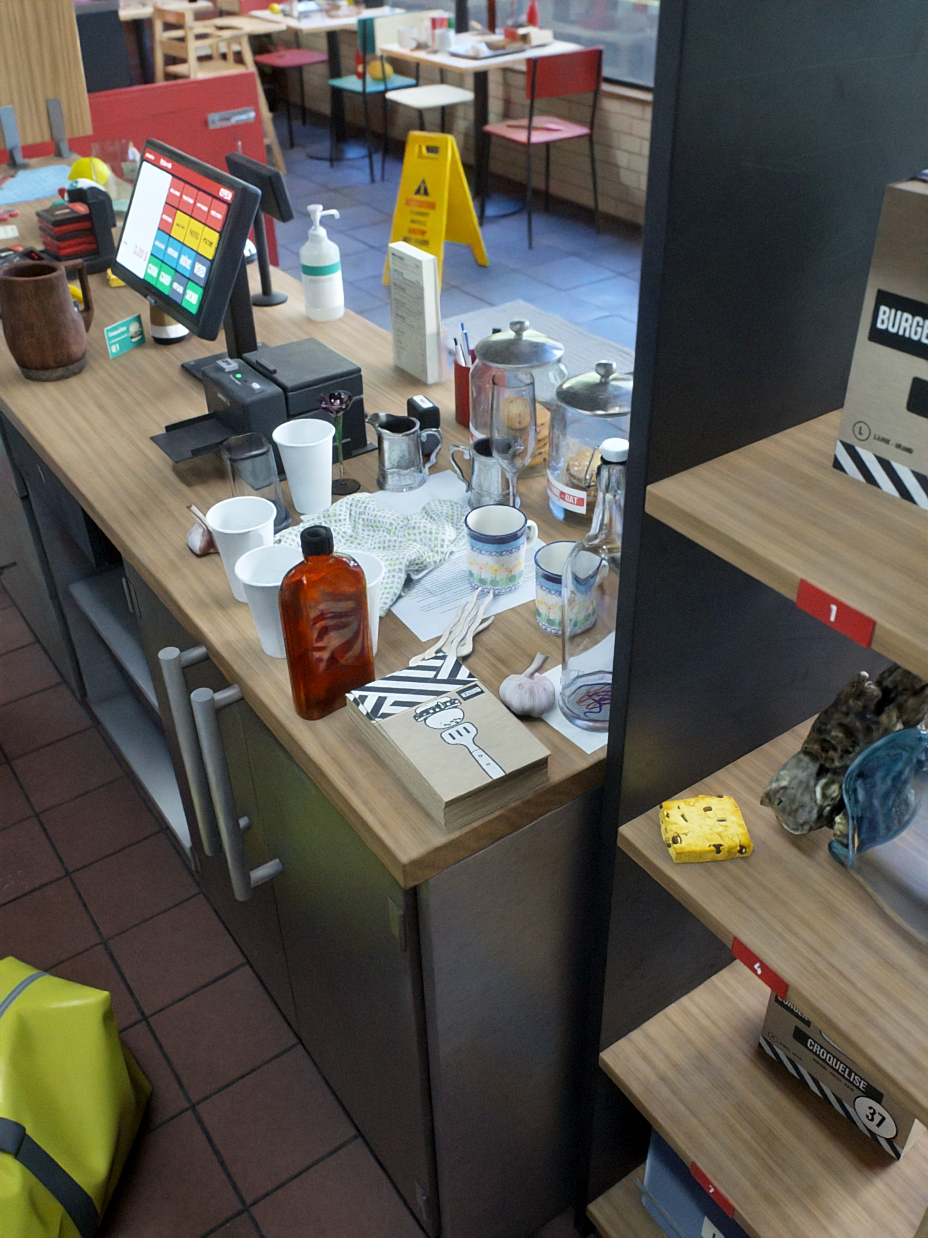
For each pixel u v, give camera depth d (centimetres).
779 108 77.8
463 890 110.1
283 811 135.6
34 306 183.0
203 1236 165.1
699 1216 142.9
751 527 83.4
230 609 135.5
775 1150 124.9
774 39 74.5
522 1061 135.0
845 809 101.1
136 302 220.7
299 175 634.8
